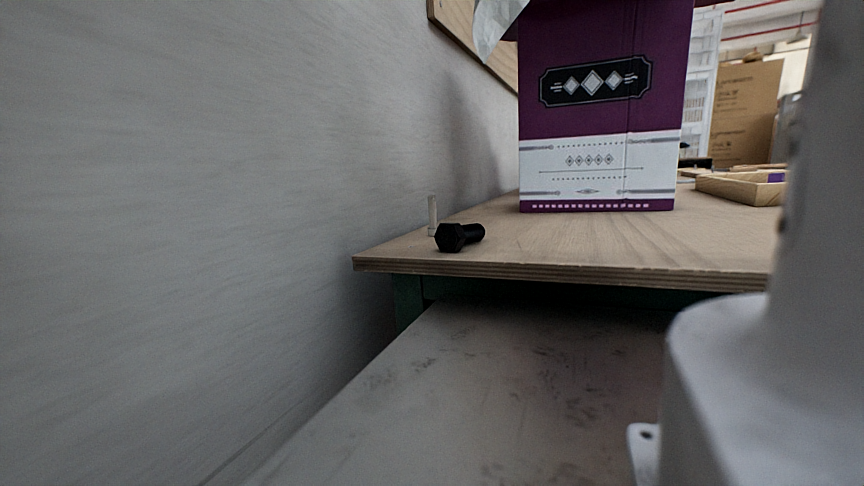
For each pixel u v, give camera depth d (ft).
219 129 0.912
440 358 0.818
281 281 1.108
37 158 0.625
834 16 0.250
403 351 0.860
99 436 0.713
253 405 1.029
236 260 0.965
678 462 0.304
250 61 0.990
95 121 0.691
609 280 0.995
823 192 0.253
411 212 1.910
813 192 0.261
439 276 1.300
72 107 0.663
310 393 1.241
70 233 0.663
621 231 1.430
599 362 0.764
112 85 0.714
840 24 0.244
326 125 1.277
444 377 0.743
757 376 0.289
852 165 0.233
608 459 0.519
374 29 1.541
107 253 0.711
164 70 0.796
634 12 1.728
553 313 1.022
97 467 0.713
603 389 0.675
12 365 0.608
